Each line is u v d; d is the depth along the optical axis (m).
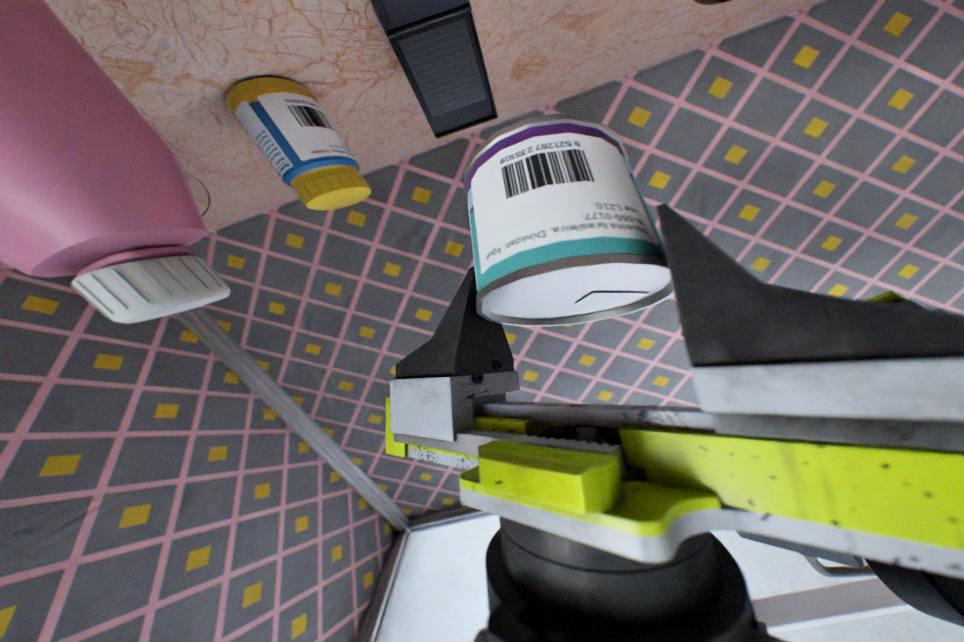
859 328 0.052
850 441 0.056
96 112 0.079
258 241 0.519
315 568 0.546
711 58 0.429
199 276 0.101
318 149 0.238
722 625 0.061
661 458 0.075
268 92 0.221
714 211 0.506
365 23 0.205
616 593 0.063
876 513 0.054
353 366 0.613
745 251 0.531
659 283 0.111
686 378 0.628
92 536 0.348
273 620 0.457
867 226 0.516
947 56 0.430
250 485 0.517
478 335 0.125
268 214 0.503
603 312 0.145
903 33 0.420
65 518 0.338
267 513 0.520
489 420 0.109
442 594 1.561
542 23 0.264
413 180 0.485
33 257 0.084
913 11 0.411
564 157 0.103
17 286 0.389
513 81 0.346
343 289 0.552
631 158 0.475
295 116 0.229
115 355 0.442
